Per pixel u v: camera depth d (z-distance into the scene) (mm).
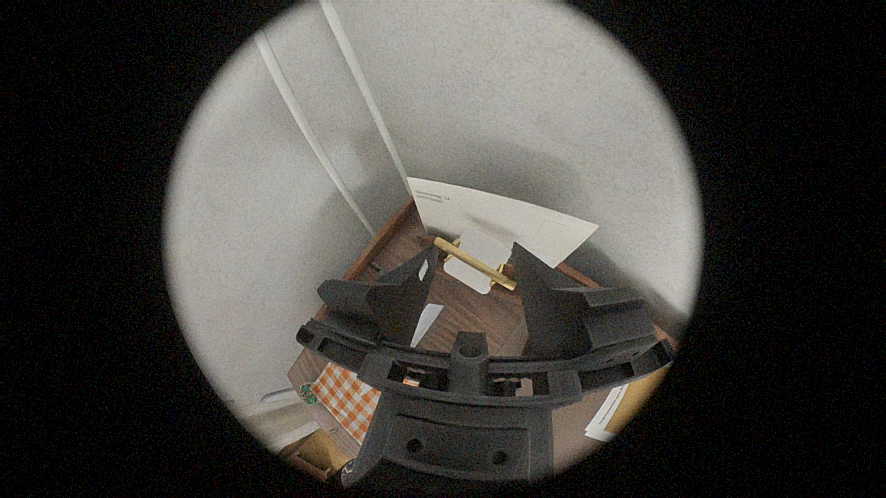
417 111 283
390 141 355
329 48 180
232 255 223
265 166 224
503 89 160
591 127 124
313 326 70
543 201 276
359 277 347
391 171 505
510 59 121
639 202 132
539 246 193
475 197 179
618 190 149
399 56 184
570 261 347
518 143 217
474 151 292
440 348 261
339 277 544
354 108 305
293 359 491
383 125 315
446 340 265
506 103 175
